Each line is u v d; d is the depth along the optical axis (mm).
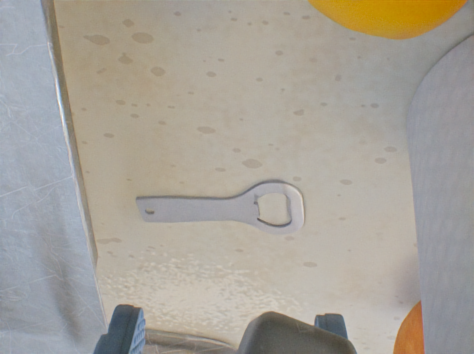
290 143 311
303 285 406
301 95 287
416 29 182
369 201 338
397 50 264
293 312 433
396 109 288
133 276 415
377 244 367
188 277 409
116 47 275
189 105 298
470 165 219
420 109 268
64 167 234
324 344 115
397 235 359
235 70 280
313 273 394
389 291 404
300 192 337
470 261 200
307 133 305
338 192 335
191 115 302
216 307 436
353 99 286
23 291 317
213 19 260
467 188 216
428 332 217
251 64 276
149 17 262
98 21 265
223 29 264
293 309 430
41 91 206
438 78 259
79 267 286
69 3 259
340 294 411
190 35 267
